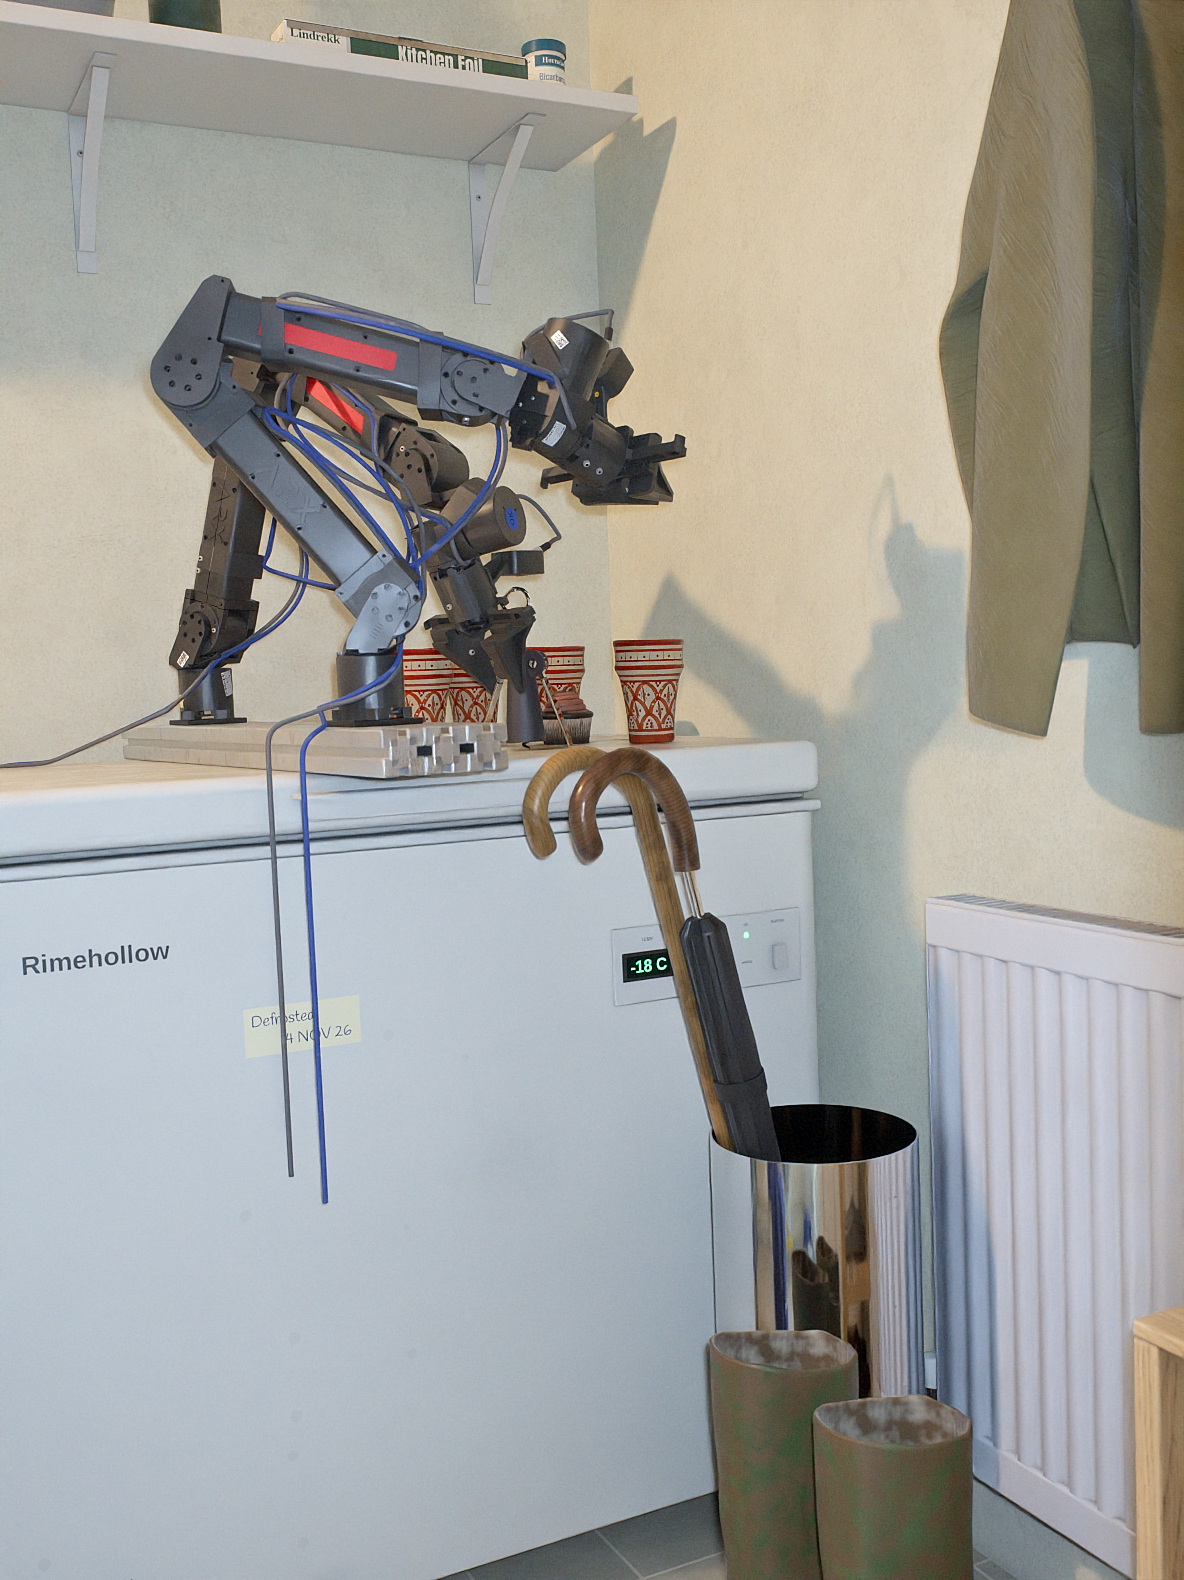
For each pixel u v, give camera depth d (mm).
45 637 1885
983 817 1550
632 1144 1606
